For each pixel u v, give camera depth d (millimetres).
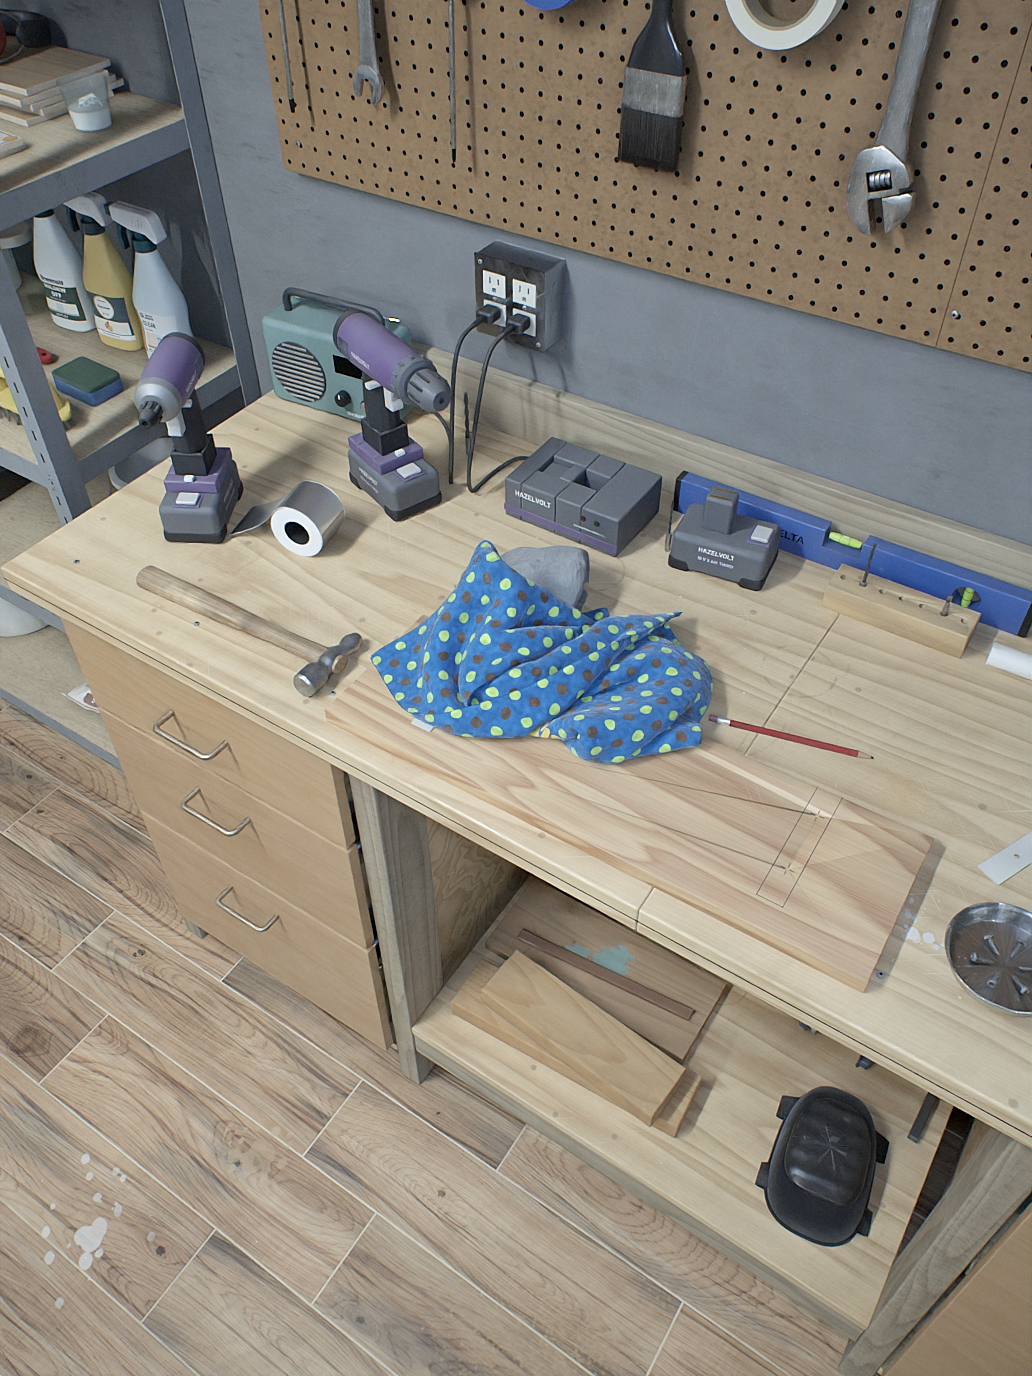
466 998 1694
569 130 1249
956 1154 1758
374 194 1497
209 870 1721
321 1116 1812
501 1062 1661
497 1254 1662
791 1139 1519
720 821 1081
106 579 1382
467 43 1256
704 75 1128
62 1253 1675
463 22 1243
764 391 1340
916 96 1014
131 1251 1674
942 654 1268
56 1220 1707
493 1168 1751
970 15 970
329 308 1591
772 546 1330
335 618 1325
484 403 1587
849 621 1310
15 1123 1813
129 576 1385
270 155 1560
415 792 1142
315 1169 1753
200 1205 1718
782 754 1166
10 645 2438
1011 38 964
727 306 1299
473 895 1813
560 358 1486
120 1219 1706
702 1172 1545
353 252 1582
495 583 1163
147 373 1279
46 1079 1864
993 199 1047
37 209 1425
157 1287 1638
